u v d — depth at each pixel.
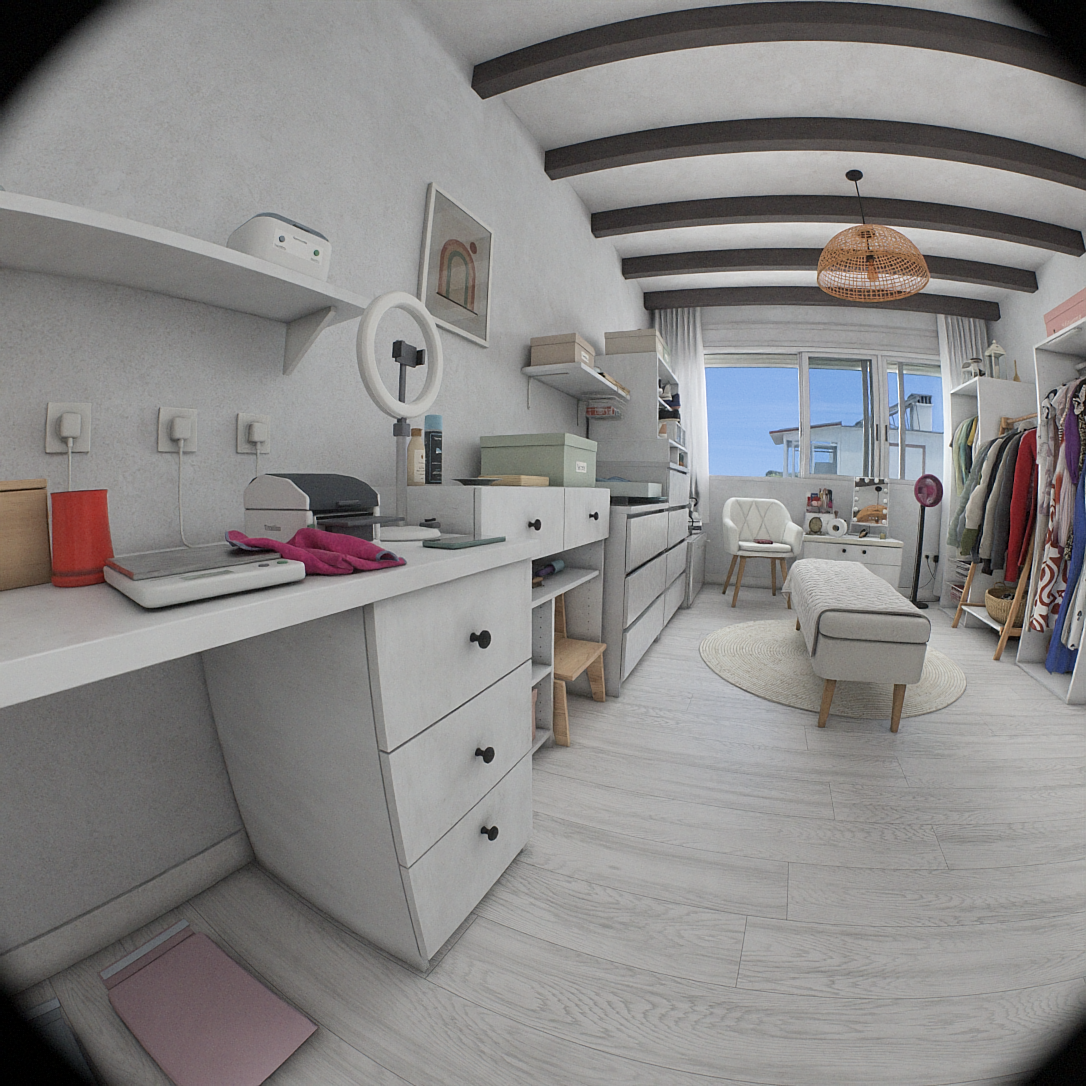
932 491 3.002
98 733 0.552
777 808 1.106
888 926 0.627
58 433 0.479
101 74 0.304
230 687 0.713
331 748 0.601
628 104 1.537
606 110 1.591
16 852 0.346
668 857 0.961
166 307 0.626
